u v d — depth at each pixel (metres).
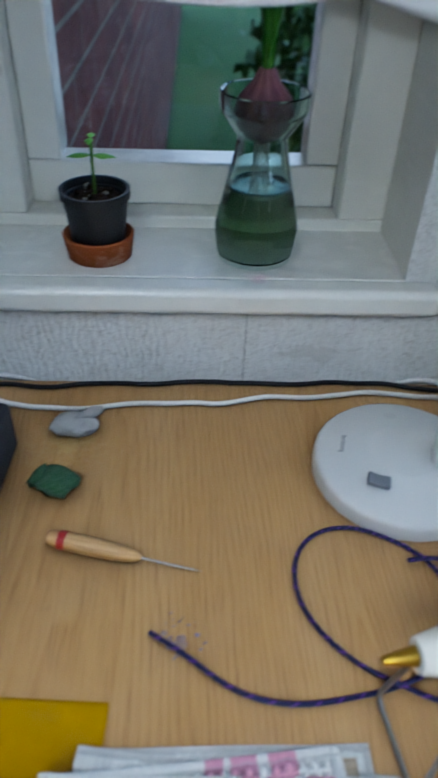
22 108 0.624
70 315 0.620
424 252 0.586
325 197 0.687
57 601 0.450
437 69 0.527
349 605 0.454
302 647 0.429
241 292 0.578
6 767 0.365
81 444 0.572
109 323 0.627
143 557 0.475
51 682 0.405
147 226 0.672
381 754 0.378
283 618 0.445
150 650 0.424
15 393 0.624
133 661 0.418
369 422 0.572
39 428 0.586
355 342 0.648
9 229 0.658
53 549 0.484
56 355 0.650
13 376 0.643
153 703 0.397
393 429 0.561
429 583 0.471
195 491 0.533
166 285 0.580
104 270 0.598
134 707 0.395
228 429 0.593
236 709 0.396
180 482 0.540
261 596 0.458
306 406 0.622
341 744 0.381
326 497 0.529
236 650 0.426
